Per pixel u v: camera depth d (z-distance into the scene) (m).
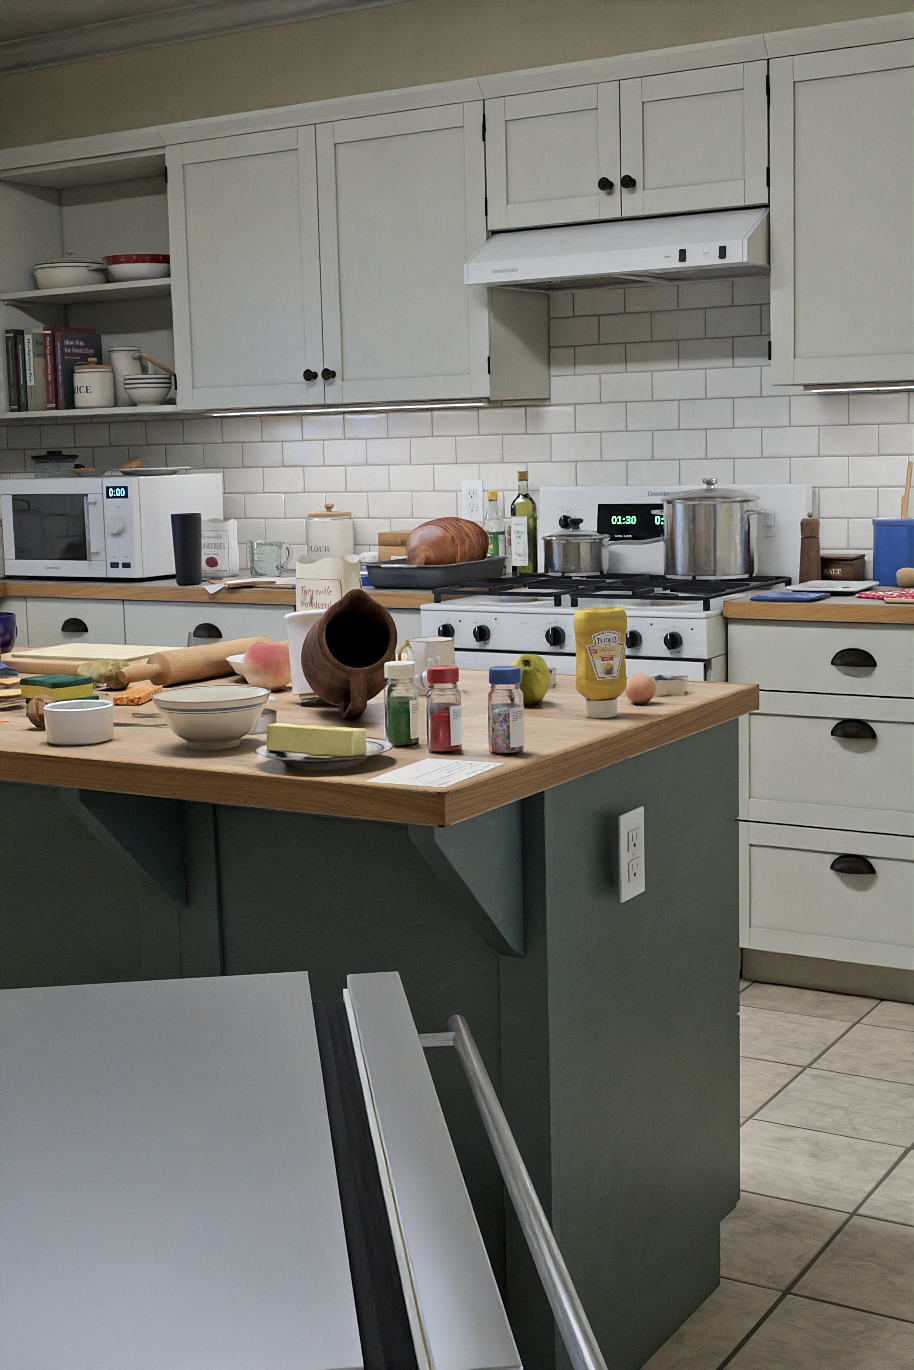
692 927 2.533
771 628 3.967
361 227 4.725
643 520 4.653
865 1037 3.781
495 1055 2.225
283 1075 1.124
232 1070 1.135
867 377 4.052
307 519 5.159
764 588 4.490
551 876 2.155
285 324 4.896
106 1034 1.212
